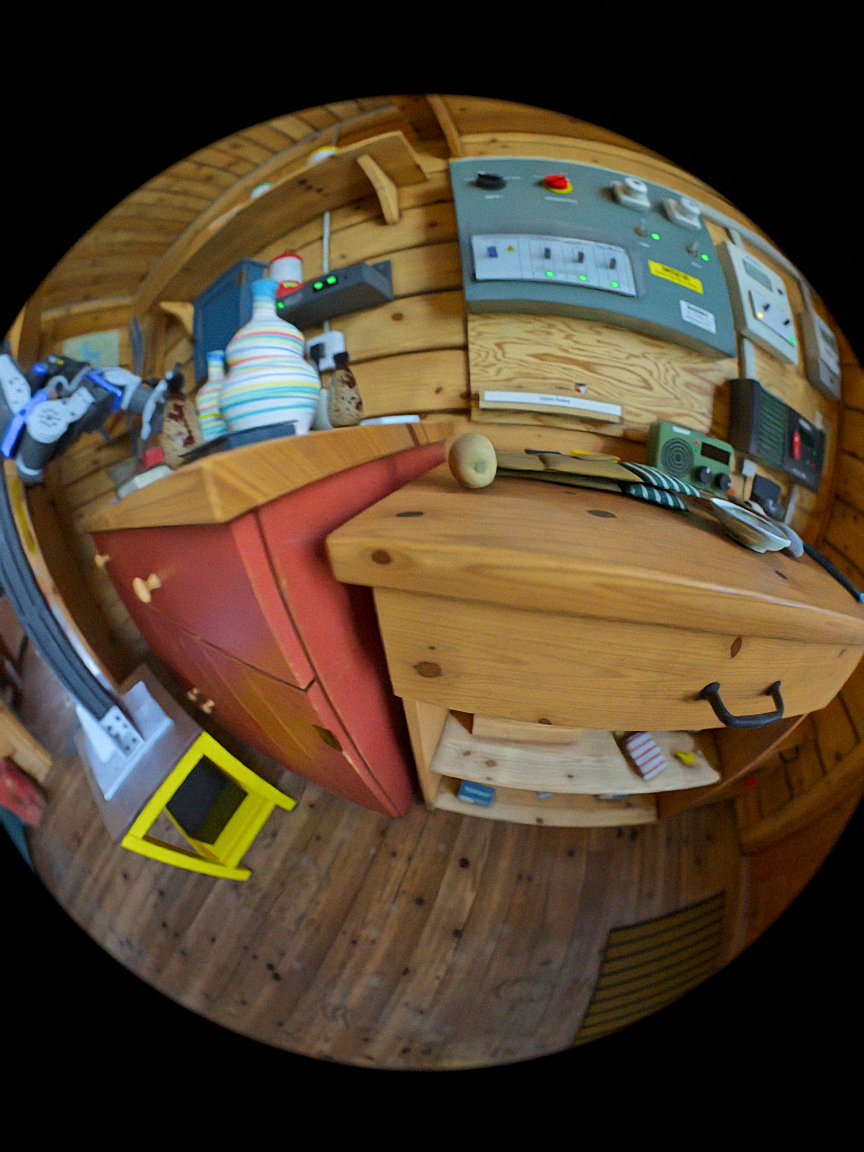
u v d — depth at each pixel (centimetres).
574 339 32.3
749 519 14.3
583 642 15.3
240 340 20.8
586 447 43.8
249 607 16.7
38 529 19.6
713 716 14.4
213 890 27.2
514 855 46.1
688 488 18.3
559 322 31.3
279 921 26.0
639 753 34.9
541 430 45.3
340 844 50.4
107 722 23.0
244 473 10.9
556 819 47.2
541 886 36.6
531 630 16.0
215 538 14.1
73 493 52.5
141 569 25.1
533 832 50.8
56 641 15.6
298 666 19.9
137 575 27.7
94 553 71.5
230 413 25.3
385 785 41.4
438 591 14.8
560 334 32.7
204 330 39.3
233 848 35.2
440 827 55.6
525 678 18.4
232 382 22.9
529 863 43.2
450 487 23.5
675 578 10.0
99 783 15.8
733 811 28.0
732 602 8.8
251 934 19.2
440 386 46.5
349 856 47.5
